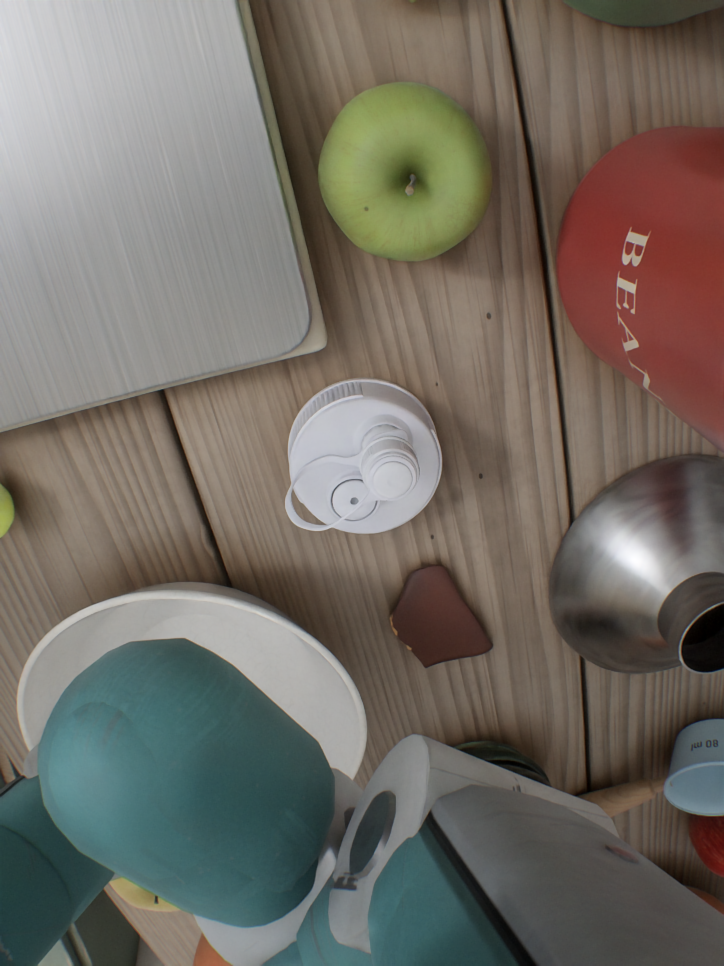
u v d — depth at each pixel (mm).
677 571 340
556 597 375
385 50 263
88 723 51
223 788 52
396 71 267
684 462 348
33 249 258
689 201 204
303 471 309
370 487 279
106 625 346
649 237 221
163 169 251
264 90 250
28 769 87
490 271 307
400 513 327
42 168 246
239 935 60
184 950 516
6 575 352
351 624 382
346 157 232
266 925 59
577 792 462
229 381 319
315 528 288
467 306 313
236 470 338
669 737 447
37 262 261
